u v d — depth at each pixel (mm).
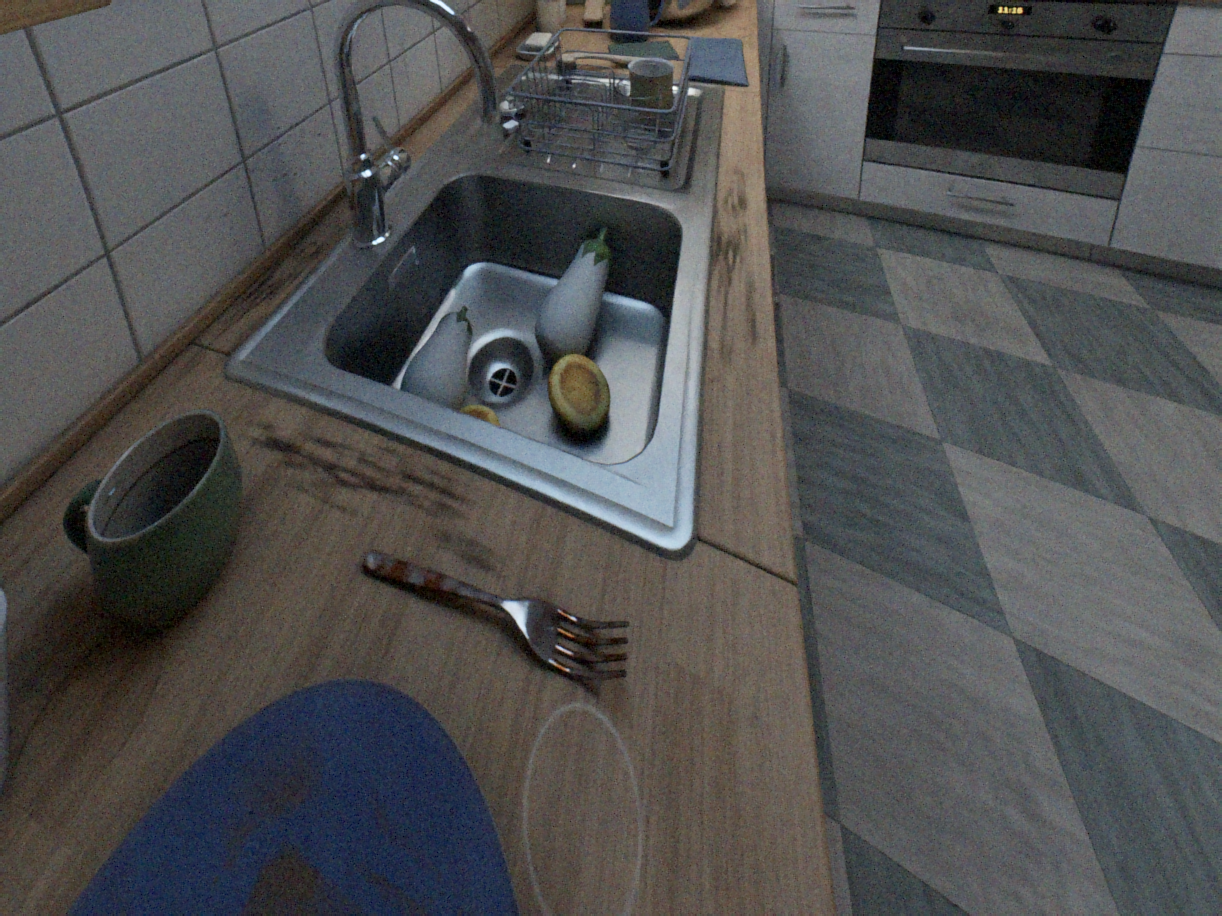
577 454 632
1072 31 1600
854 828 909
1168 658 1066
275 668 391
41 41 488
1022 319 1628
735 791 338
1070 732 991
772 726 356
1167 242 1686
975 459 1310
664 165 834
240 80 669
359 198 707
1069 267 1796
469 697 371
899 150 1853
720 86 1091
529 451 486
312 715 354
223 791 338
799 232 1957
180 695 388
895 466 1295
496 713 364
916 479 1274
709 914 311
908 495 1248
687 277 647
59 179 507
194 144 619
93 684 399
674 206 764
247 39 675
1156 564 1170
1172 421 1397
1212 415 1413
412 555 432
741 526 436
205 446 466
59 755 377
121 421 551
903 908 864
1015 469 1295
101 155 535
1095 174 1689
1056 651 1062
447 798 325
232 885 320
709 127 952
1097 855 906
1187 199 1639
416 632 397
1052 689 1026
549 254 859
